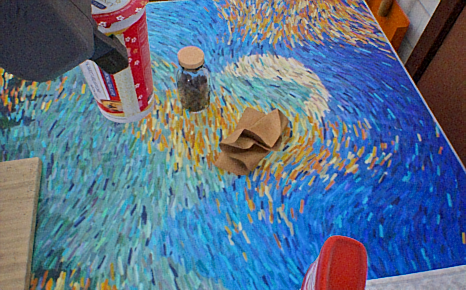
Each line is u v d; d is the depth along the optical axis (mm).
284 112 727
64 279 543
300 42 839
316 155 673
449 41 966
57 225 587
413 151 685
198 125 703
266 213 608
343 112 731
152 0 1671
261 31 856
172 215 601
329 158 671
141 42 276
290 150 678
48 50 169
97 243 573
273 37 846
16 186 602
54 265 553
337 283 387
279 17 885
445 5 937
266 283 548
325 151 679
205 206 611
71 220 592
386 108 740
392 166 666
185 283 544
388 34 1172
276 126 655
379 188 640
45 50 169
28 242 553
